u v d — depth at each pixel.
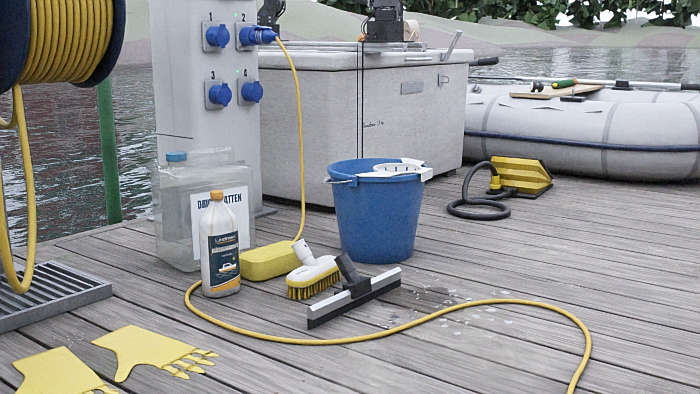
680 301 1.578
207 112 2.104
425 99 2.697
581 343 1.363
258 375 1.237
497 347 1.351
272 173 2.472
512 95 3.113
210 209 1.570
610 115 2.795
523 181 2.621
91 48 1.729
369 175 1.745
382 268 1.815
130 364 1.265
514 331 1.422
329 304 1.462
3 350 1.328
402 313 1.520
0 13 1.587
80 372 1.234
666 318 1.481
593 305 1.557
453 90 2.871
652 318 1.482
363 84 2.343
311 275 1.604
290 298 1.613
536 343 1.373
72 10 1.637
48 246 1.995
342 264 1.545
